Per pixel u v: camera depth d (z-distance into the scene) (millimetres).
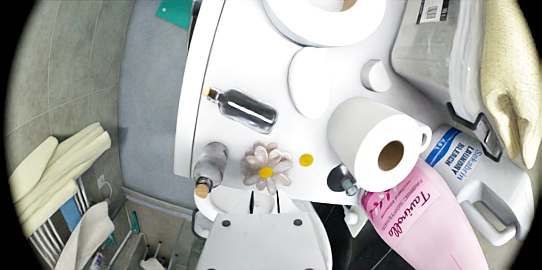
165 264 1563
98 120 851
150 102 1070
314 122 292
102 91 836
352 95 282
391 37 253
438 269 136
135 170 1223
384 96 287
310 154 309
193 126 277
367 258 411
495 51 76
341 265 501
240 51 247
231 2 222
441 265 135
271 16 214
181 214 1331
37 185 294
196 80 254
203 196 202
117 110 1053
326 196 345
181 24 924
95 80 742
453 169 239
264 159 274
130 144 1150
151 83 1031
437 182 210
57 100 469
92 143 657
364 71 259
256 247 98
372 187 222
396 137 200
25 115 266
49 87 397
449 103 155
